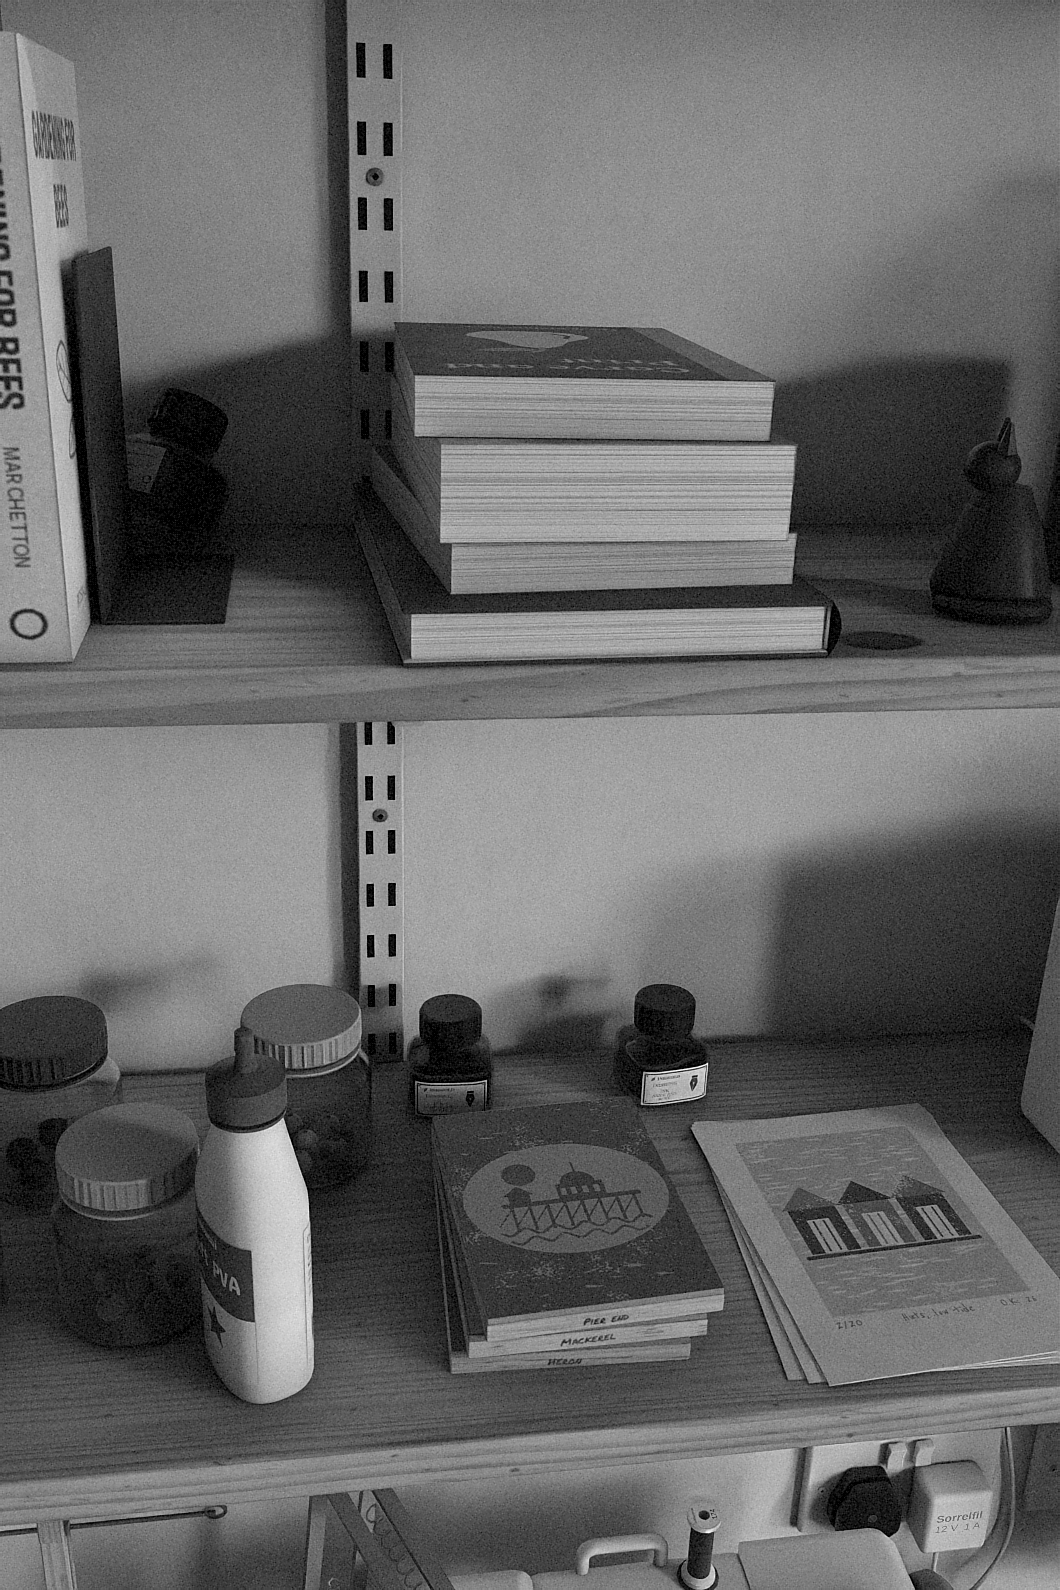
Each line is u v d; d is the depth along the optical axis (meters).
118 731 0.776
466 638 0.524
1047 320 0.767
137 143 0.672
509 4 0.674
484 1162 0.714
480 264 0.714
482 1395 0.626
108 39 0.655
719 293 0.737
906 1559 1.110
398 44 0.662
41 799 0.783
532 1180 0.703
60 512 0.498
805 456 0.775
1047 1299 0.688
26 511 0.494
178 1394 0.621
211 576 0.625
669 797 0.839
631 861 0.851
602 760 0.824
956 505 0.798
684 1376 0.639
